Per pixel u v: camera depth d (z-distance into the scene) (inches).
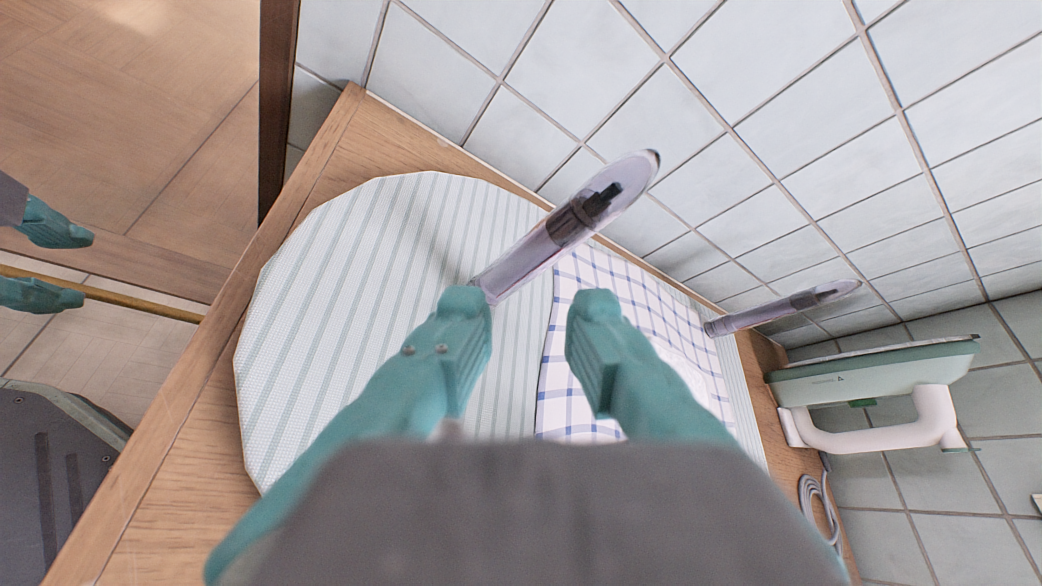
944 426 18.73
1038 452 19.26
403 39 11.66
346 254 9.13
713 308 24.42
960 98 12.09
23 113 28.76
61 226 11.63
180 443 6.79
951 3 9.93
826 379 22.29
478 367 4.67
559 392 11.61
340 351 8.16
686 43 11.22
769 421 22.90
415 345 4.05
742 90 12.34
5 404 17.01
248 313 7.53
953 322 23.50
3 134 27.62
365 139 12.15
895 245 18.63
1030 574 18.24
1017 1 9.80
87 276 27.41
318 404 7.51
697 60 11.62
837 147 14.05
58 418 17.79
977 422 21.29
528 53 11.77
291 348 7.60
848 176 15.12
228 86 39.74
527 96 13.04
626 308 15.93
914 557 21.48
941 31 10.50
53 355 24.92
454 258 11.20
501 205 13.55
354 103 12.46
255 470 6.56
